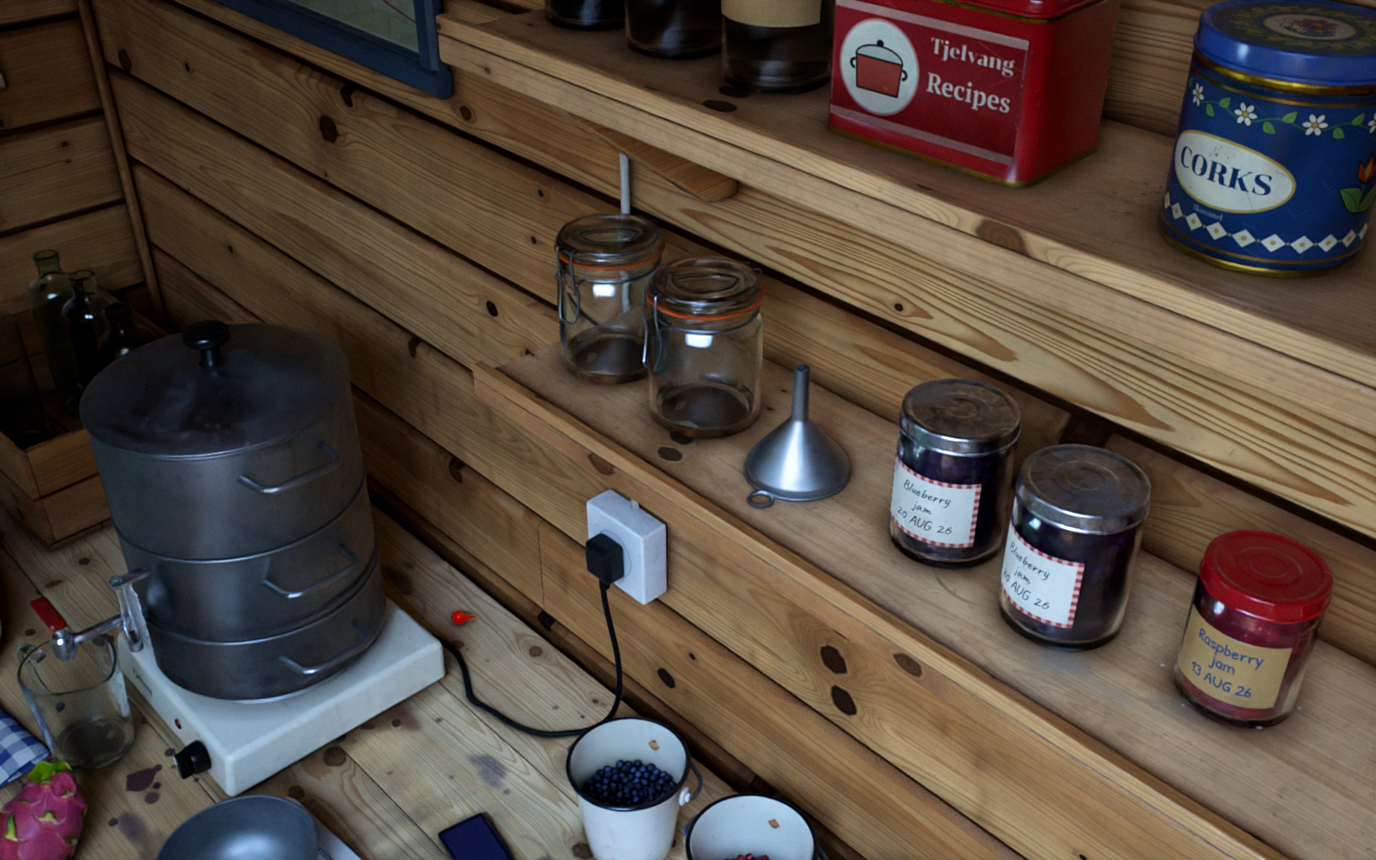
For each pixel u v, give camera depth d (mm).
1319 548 777
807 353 1039
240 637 1272
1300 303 575
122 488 1199
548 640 1561
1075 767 715
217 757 1298
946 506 818
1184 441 817
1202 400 797
